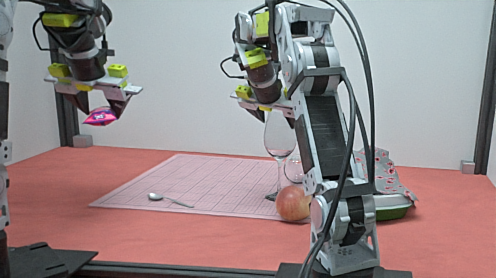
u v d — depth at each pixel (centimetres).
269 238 96.0
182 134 152.5
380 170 120.8
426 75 145.7
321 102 70.1
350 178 68.0
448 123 149.3
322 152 67.1
